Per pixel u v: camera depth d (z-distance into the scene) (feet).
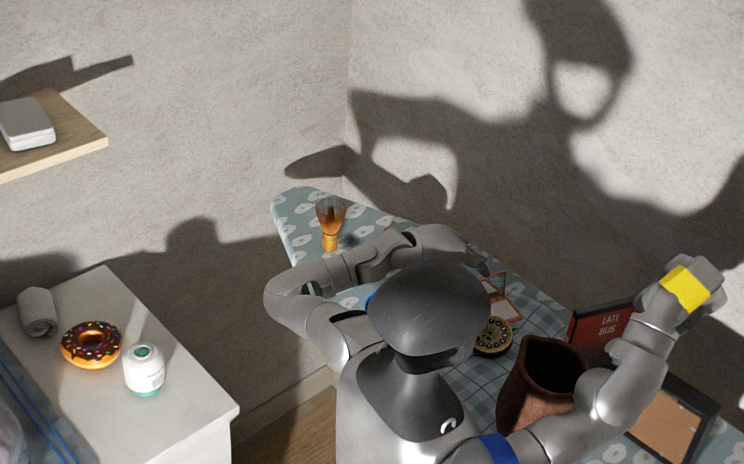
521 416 4.279
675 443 4.455
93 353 4.998
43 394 4.916
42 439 4.695
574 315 4.570
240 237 6.562
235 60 5.648
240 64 5.693
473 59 5.403
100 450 4.658
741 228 4.473
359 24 6.104
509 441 3.556
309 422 8.178
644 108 4.617
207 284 6.589
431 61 5.695
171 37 5.234
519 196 5.566
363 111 6.459
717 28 4.158
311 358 8.103
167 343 5.242
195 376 5.062
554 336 5.187
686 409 4.308
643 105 4.614
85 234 5.569
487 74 5.363
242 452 7.891
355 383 3.820
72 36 4.812
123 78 5.159
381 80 6.159
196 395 4.959
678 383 4.370
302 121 6.360
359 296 5.355
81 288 5.554
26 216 5.212
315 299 4.336
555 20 4.826
